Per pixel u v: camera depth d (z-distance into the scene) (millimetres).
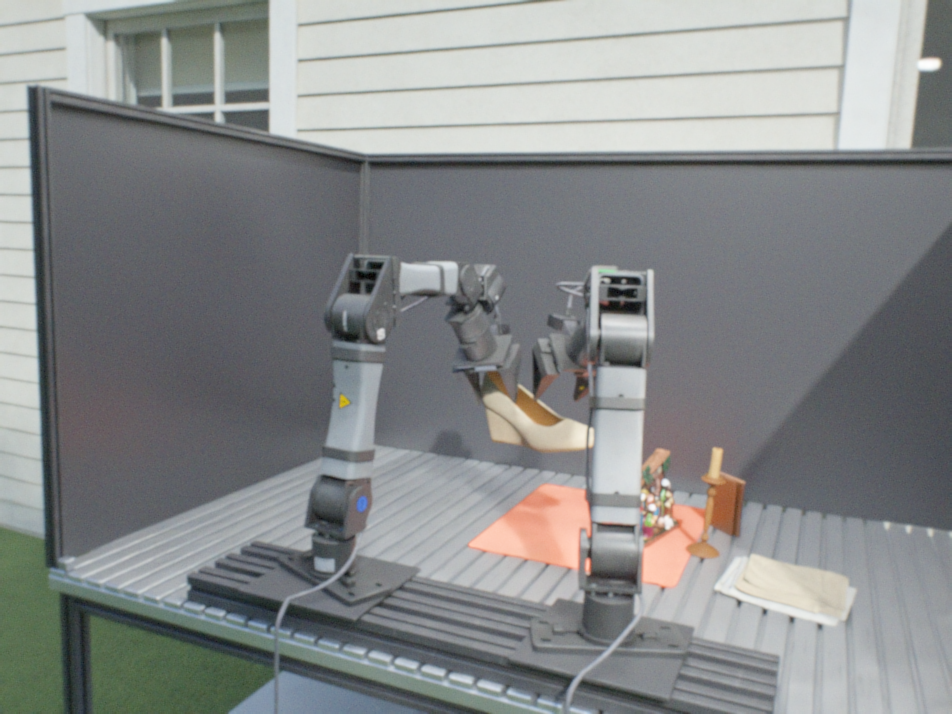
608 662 983
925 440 1624
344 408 1176
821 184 1645
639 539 1014
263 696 1809
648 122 2029
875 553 1498
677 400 1812
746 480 1772
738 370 1752
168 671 2330
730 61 1922
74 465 1334
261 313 1739
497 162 1915
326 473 1174
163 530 1485
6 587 2827
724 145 1951
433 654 1047
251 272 1697
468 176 1948
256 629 1145
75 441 1331
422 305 2038
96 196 1325
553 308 1902
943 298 1583
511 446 1986
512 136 2190
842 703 997
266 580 1178
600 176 1822
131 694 2209
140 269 1424
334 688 1851
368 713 1759
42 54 2957
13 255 3151
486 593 1175
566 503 1711
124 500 1438
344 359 1167
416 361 2063
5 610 2660
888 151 1574
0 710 2116
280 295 1793
